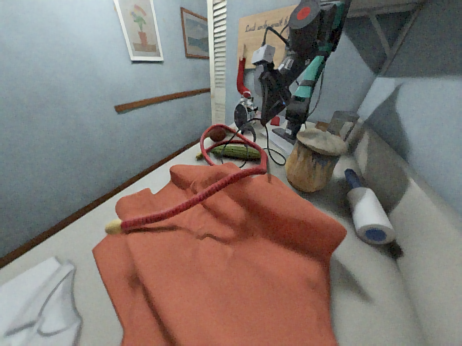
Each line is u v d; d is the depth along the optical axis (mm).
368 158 340
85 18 878
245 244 203
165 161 2078
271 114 346
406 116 278
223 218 230
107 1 938
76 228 233
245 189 212
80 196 1242
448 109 188
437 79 221
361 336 123
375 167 298
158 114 1711
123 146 1465
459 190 146
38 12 702
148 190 258
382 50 451
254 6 651
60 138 991
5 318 128
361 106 558
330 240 154
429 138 208
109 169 1411
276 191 193
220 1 885
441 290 116
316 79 408
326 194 293
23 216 930
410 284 146
